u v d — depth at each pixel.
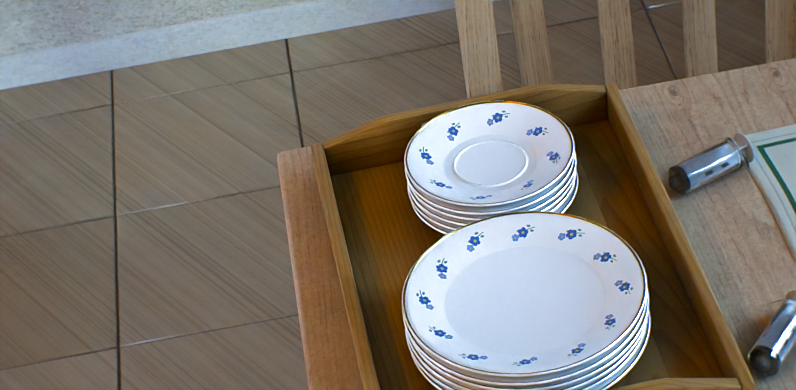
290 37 3.305
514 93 1.699
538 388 1.413
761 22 3.166
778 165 1.661
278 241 2.871
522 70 1.953
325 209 1.628
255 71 3.236
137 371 2.683
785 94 1.741
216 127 3.122
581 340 1.439
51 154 3.120
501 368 1.416
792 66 1.774
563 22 3.239
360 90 3.155
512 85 3.113
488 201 1.571
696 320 1.509
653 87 1.775
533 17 1.925
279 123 3.109
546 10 3.273
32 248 2.932
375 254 1.621
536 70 1.955
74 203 3.008
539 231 1.540
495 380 1.416
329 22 3.298
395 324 1.549
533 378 1.413
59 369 2.707
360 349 1.485
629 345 1.436
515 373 1.409
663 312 1.521
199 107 3.173
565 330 1.456
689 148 1.696
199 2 3.254
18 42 3.253
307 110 3.129
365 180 1.703
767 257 1.570
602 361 1.417
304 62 3.240
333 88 3.169
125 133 3.141
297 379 2.630
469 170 1.627
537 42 1.939
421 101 3.109
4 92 3.281
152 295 2.809
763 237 1.590
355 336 1.497
